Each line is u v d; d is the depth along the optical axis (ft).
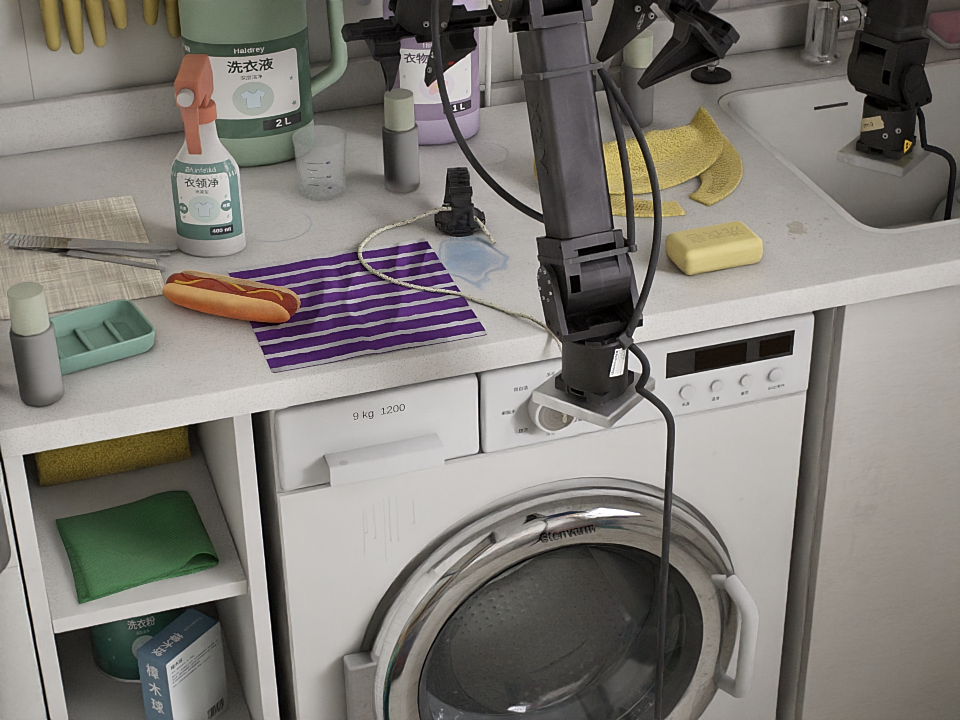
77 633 7.309
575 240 5.213
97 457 6.669
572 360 5.340
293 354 5.717
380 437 6.052
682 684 6.947
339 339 5.785
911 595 7.164
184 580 6.222
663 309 5.941
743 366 6.396
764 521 6.818
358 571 6.322
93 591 6.141
